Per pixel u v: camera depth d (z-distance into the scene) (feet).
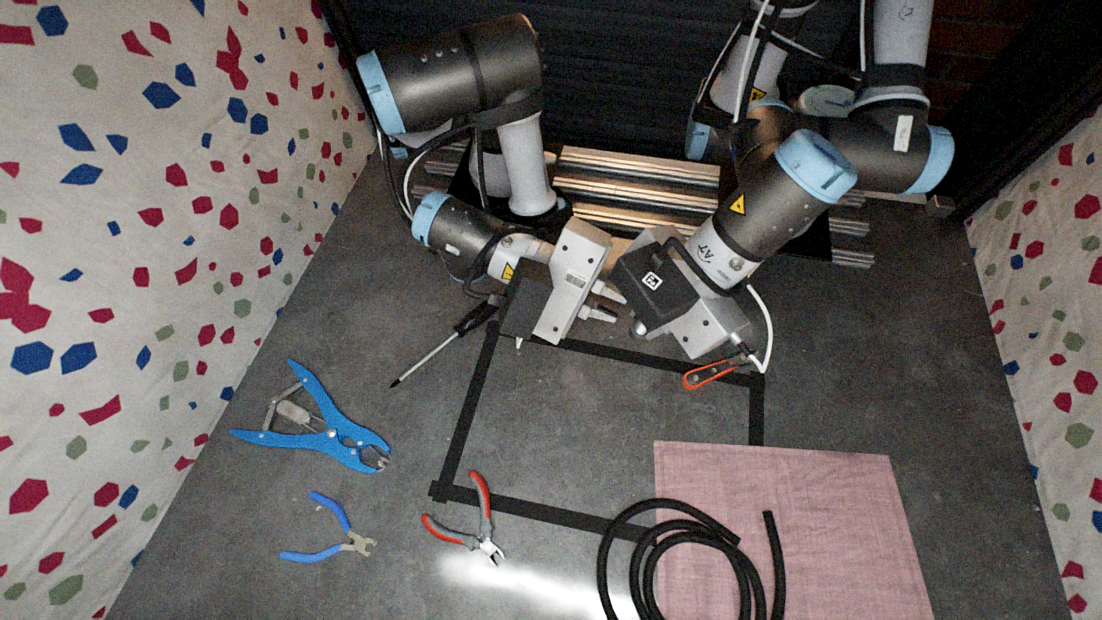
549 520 1.881
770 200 1.185
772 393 2.119
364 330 2.335
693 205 2.603
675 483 1.936
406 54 1.372
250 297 2.182
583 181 2.708
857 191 2.716
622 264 1.291
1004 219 2.298
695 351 1.476
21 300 1.339
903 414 2.057
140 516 1.826
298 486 1.972
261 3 1.957
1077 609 1.666
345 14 2.359
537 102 1.585
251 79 1.974
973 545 1.800
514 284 1.438
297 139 2.300
